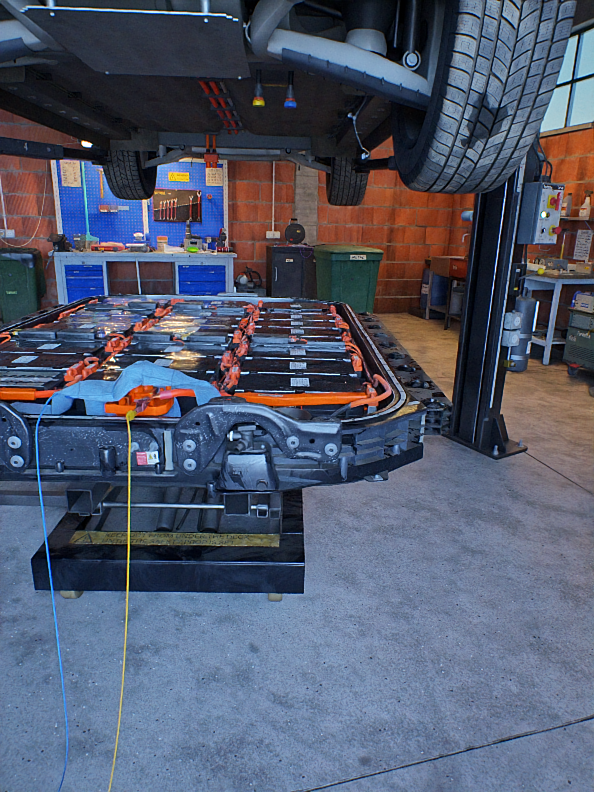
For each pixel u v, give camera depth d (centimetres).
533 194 289.0
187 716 153.4
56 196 661.1
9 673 165.9
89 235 671.8
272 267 721.4
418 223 796.0
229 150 400.4
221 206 712.7
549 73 122.8
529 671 172.2
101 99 282.2
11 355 175.0
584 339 486.9
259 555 191.1
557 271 541.5
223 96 268.3
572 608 201.1
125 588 189.7
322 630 186.9
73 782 134.8
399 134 174.9
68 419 121.7
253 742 146.3
